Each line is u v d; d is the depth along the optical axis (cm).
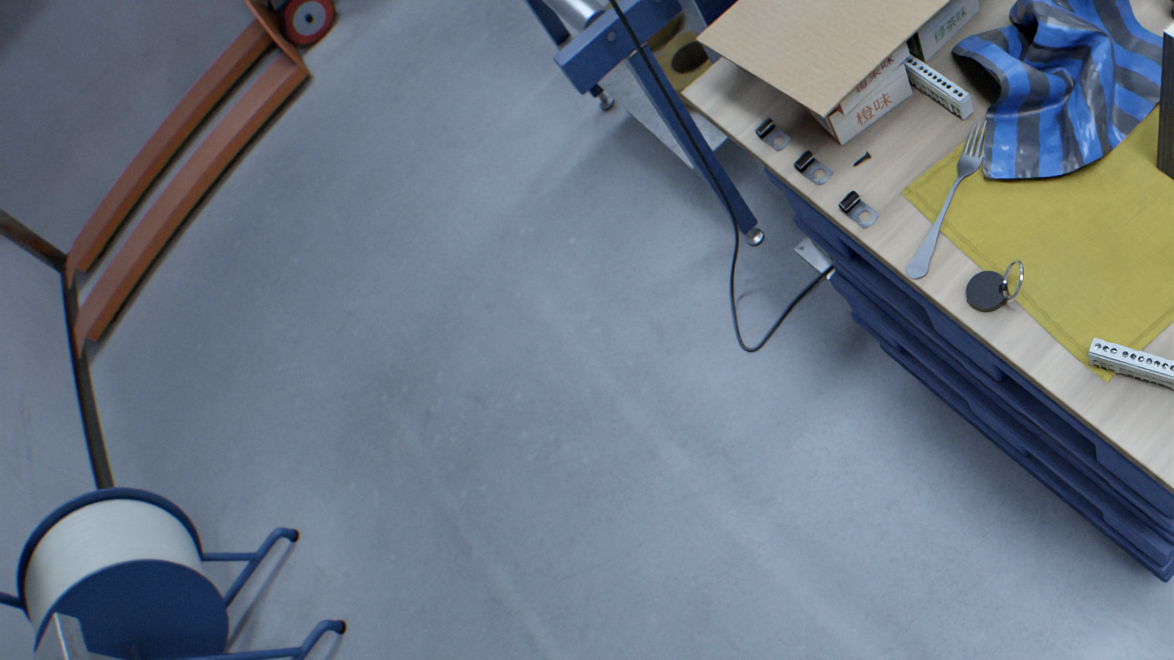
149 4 146.1
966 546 139.8
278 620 127.1
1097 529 141.4
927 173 79.6
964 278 75.8
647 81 112.8
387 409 144.3
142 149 161.9
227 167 167.8
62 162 140.0
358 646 127.1
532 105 171.5
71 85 132.4
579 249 157.8
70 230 151.9
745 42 73.5
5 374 108.3
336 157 167.6
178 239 159.4
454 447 142.2
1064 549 140.1
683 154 138.3
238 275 155.2
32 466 106.8
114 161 158.8
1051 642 134.9
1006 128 80.0
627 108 142.1
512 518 138.0
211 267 156.1
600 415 145.6
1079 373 73.0
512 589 133.4
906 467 144.1
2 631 76.2
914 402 148.2
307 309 152.1
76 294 152.8
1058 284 75.7
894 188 79.0
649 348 150.5
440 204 161.9
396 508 137.2
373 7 187.4
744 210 148.9
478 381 147.2
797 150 80.5
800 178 79.3
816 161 79.8
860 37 73.6
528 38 179.4
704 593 135.3
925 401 148.3
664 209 161.2
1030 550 139.9
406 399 145.3
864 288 121.6
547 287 154.7
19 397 111.1
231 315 151.2
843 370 149.9
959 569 138.5
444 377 147.2
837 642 133.6
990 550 139.7
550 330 151.4
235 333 149.5
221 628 103.6
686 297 154.3
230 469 137.5
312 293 153.6
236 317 151.0
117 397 141.9
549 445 143.2
